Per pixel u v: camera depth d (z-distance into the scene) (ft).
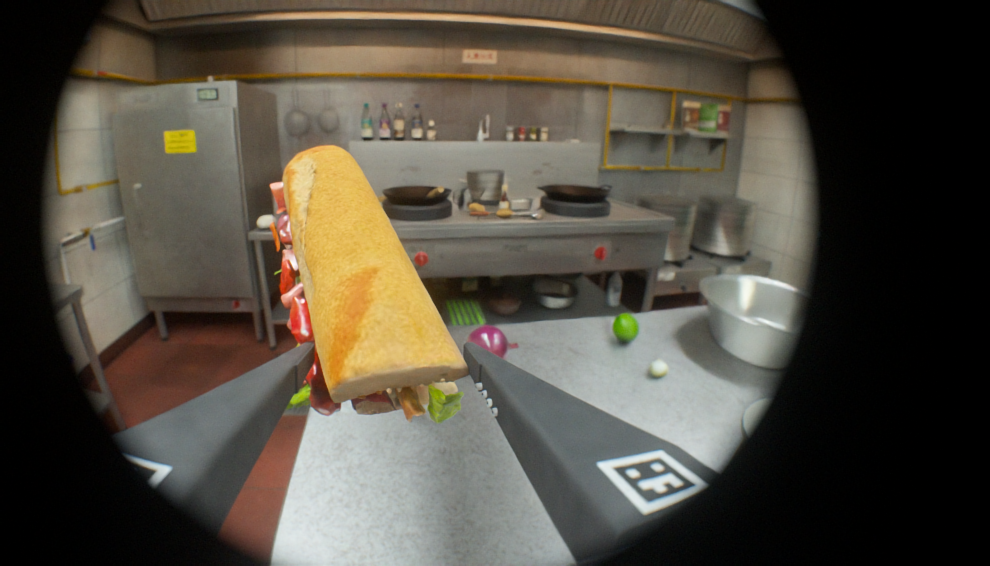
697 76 8.106
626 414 1.516
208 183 5.465
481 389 0.459
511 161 7.770
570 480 0.219
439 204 5.838
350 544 0.963
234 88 5.311
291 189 0.771
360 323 0.502
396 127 7.416
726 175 8.832
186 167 5.368
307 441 1.389
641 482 0.197
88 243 5.052
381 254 0.606
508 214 5.788
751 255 7.564
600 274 9.086
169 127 5.194
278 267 7.328
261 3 6.061
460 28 7.169
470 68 7.574
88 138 5.014
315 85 7.315
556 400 0.341
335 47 7.199
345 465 1.281
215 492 0.209
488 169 7.760
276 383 0.373
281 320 6.083
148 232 5.533
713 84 8.196
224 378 5.332
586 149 7.878
